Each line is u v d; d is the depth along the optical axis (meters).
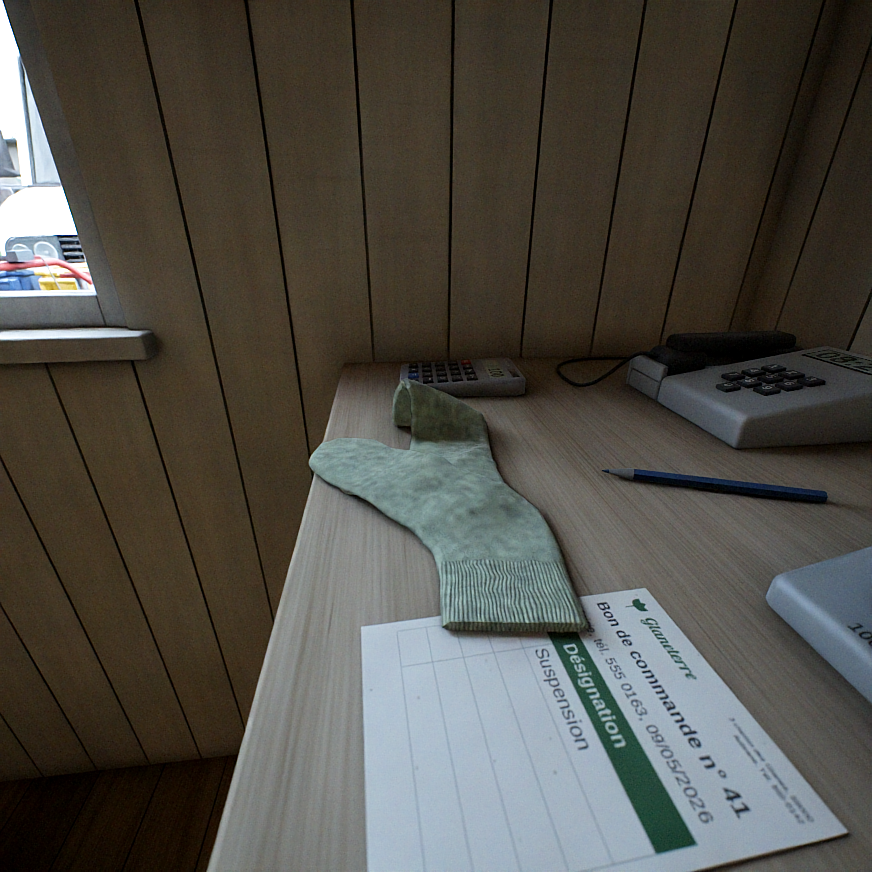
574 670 0.186
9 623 0.765
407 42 0.486
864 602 0.185
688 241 0.612
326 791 0.147
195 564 0.764
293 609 0.218
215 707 0.916
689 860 0.130
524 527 0.267
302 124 0.507
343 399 0.491
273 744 0.160
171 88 0.481
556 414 0.449
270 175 0.533
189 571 0.760
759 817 0.139
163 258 0.550
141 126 0.492
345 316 0.605
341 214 0.551
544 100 0.523
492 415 0.447
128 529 0.711
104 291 0.586
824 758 0.156
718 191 0.589
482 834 0.135
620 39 0.506
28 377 0.594
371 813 0.140
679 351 0.475
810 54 0.533
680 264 0.625
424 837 0.135
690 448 0.378
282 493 0.714
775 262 0.622
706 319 0.665
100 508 0.689
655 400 0.486
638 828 0.137
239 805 0.143
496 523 0.269
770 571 0.241
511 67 0.506
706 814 0.140
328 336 0.614
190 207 0.530
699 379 0.445
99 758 0.944
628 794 0.145
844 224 0.528
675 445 0.384
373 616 0.214
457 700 0.174
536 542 0.254
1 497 0.663
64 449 0.642
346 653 0.195
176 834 0.859
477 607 0.208
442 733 0.163
